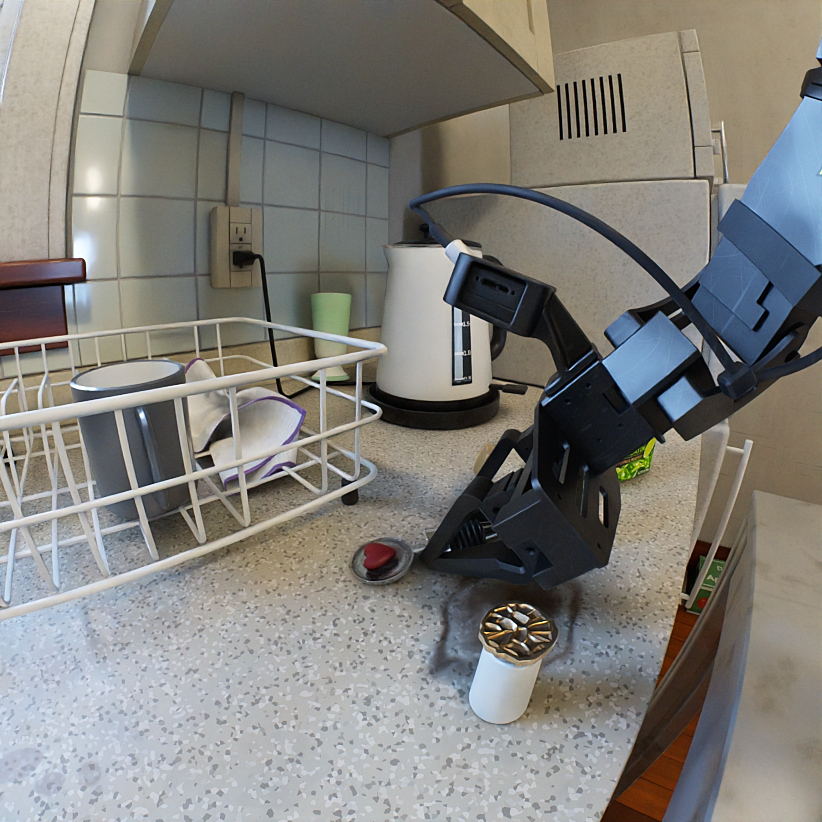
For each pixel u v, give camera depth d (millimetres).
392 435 412
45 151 309
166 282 465
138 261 432
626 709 101
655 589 168
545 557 120
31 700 77
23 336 324
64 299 361
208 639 142
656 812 339
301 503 276
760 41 696
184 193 464
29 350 331
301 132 584
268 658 138
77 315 381
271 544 224
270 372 200
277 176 567
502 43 371
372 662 141
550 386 164
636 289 491
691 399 114
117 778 63
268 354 588
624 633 143
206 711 103
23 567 150
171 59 359
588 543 105
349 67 439
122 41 351
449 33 358
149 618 146
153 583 172
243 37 343
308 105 554
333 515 263
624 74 473
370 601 181
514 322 160
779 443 855
